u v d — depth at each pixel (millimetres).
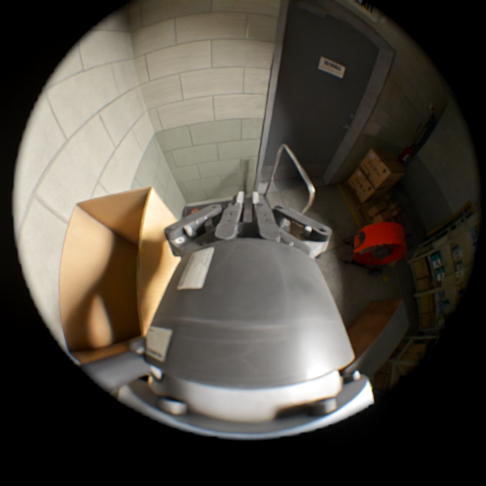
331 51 540
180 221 104
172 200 1187
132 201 201
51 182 103
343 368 380
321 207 1784
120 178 466
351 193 1958
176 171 1225
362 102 951
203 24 293
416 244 1441
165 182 1055
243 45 467
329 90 894
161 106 685
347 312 1028
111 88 271
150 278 140
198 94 704
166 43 332
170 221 248
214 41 413
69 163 168
